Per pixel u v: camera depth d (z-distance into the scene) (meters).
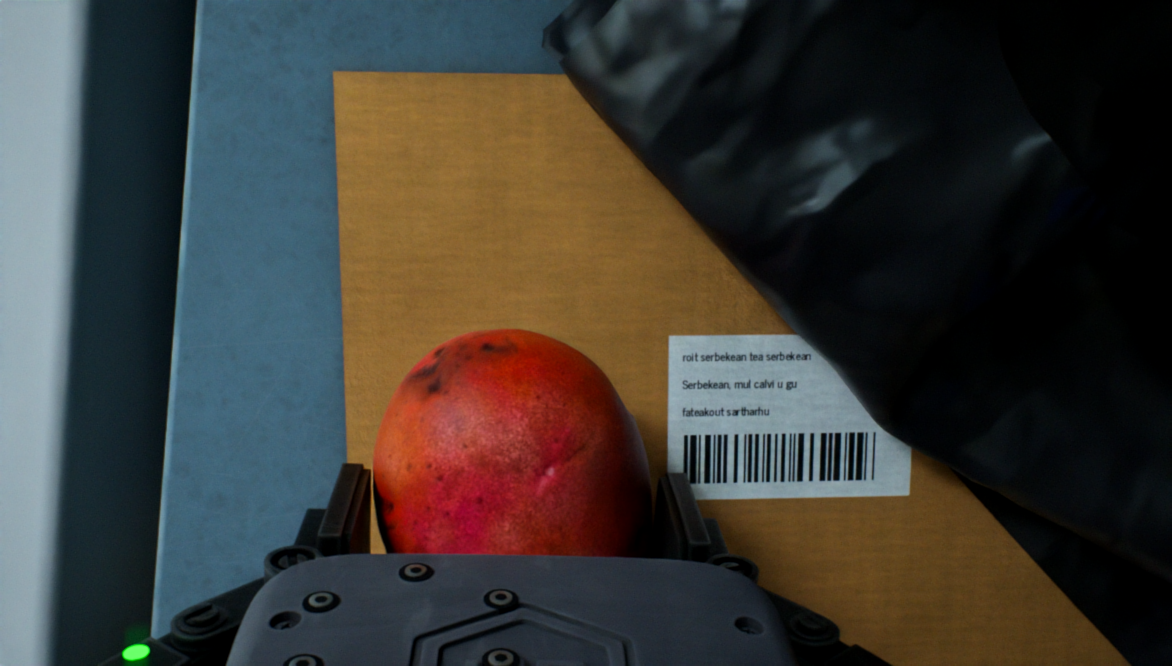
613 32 0.270
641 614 0.192
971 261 0.268
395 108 0.296
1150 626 0.331
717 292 0.312
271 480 0.313
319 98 0.298
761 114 0.271
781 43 0.267
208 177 0.299
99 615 0.375
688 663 0.180
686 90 0.272
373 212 0.300
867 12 0.264
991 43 0.268
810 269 0.282
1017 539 0.330
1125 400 0.306
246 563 0.316
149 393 0.399
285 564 0.227
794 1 0.265
